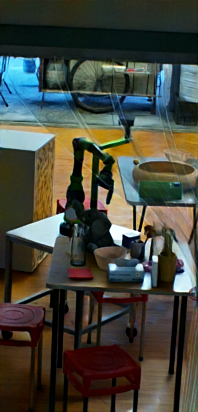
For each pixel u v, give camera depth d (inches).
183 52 139.49
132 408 230.15
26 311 228.15
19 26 137.54
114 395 217.06
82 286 213.01
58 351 245.31
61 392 235.35
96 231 229.20
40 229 254.82
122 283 215.42
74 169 248.58
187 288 214.65
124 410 229.15
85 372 202.64
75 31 137.91
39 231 253.45
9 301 256.38
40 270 303.09
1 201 295.99
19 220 296.33
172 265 216.43
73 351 210.90
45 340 259.93
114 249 227.60
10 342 221.58
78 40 138.25
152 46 138.73
